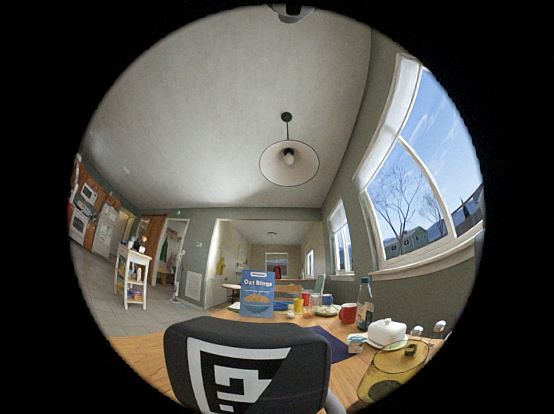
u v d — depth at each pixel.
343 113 0.907
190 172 1.767
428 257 0.320
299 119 1.065
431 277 0.234
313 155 0.601
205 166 1.680
